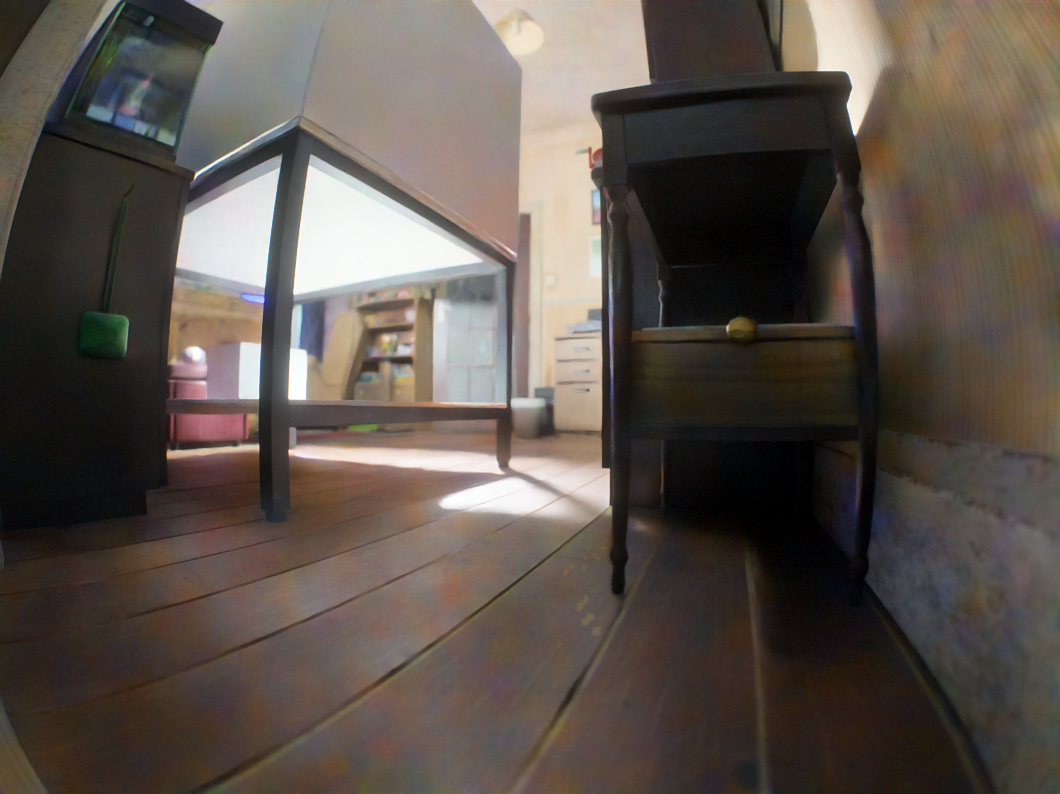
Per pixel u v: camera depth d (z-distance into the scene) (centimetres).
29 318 49.3
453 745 25.7
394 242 153.1
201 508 83.8
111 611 34.0
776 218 84.3
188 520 73.6
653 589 54.0
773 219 84.9
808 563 58.9
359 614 44.8
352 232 141.4
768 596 49.1
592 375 331.6
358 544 70.2
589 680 34.2
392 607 47.4
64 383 57.0
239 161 88.2
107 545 52.3
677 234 94.5
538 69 315.5
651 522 88.4
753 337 47.8
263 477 79.8
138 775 15.0
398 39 103.5
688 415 53.0
